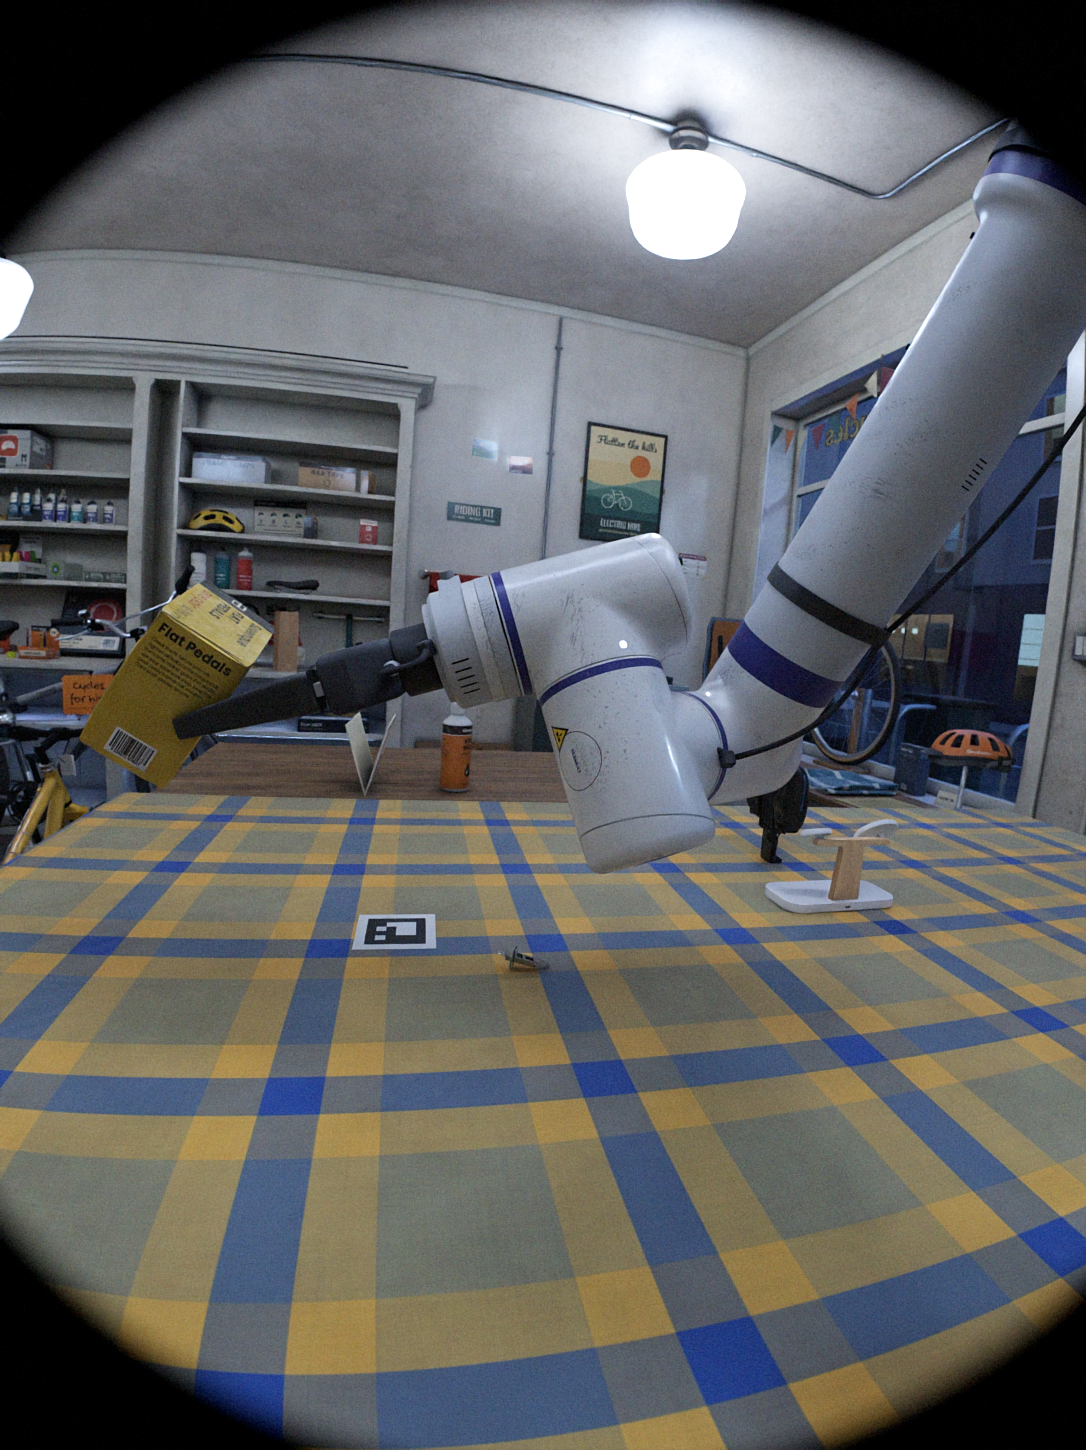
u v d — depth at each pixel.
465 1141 0.403
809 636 0.493
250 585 3.201
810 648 0.496
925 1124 0.438
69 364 2.741
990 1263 0.316
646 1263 0.322
